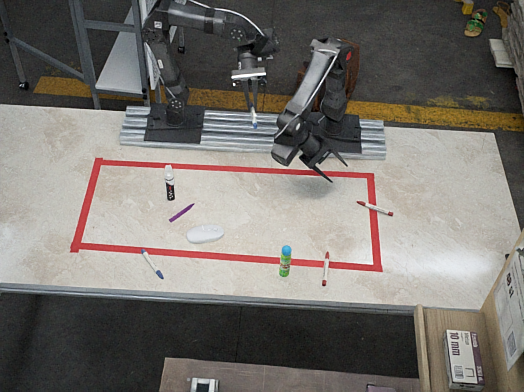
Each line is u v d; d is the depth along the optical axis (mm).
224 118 2272
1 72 3555
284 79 3614
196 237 1957
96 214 2023
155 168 2160
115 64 3103
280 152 1921
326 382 1487
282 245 1974
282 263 1853
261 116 2289
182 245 1959
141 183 2114
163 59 2015
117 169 2150
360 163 2213
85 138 2237
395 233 2022
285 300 1861
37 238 1954
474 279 1922
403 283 1902
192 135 2201
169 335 2559
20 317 2584
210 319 2613
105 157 2183
